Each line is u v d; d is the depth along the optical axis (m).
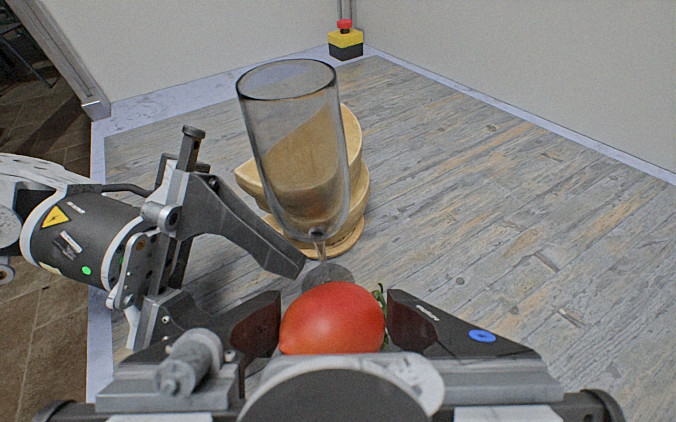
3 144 2.035
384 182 0.412
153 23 0.623
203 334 0.096
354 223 0.330
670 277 0.285
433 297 0.288
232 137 0.525
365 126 0.519
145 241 0.174
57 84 2.779
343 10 0.780
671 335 0.250
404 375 0.077
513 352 0.105
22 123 2.245
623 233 0.324
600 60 0.400
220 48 0.715
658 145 0.386
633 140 0.406
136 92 0.680
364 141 0.486
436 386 0.078
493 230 0.340
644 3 0.343
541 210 0.356
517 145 0.449
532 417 0.084
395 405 0.063
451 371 0.098
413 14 0.637
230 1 0.669
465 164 0.427
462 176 0.409
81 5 0.554
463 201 0.376
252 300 0.160
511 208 0.362
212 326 0.127
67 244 0.163
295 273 0.170
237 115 0.582
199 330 0.097
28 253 0.167
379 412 0.058
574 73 0.432
